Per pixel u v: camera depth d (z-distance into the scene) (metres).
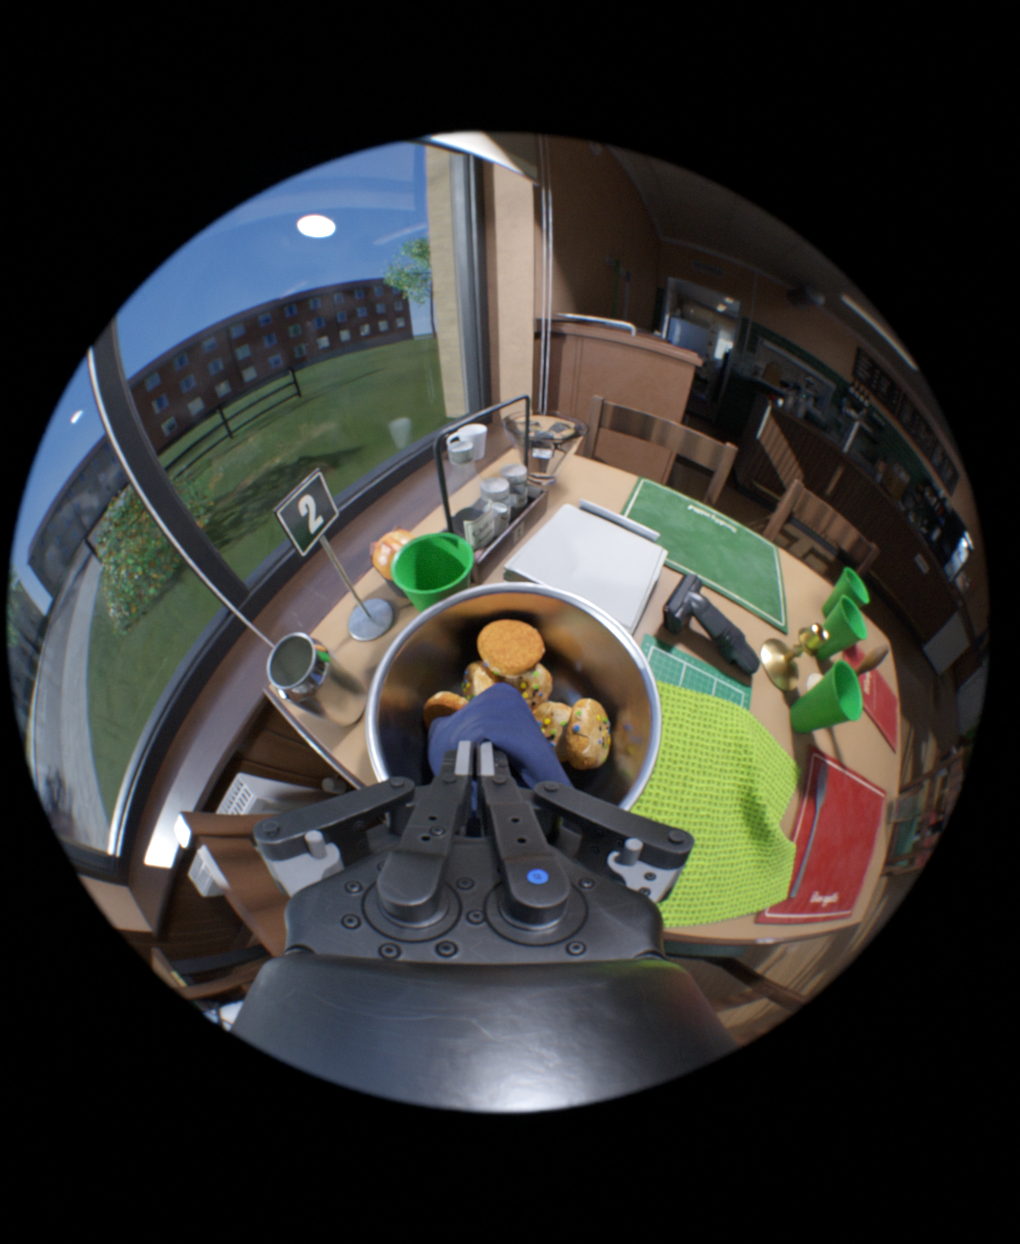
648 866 0.059
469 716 0.191
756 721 0.282
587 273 0.690
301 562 0.634
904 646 0.988
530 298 0.581
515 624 0.298
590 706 0.241
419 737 0.272
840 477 1.096
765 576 0.413
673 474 1.990
